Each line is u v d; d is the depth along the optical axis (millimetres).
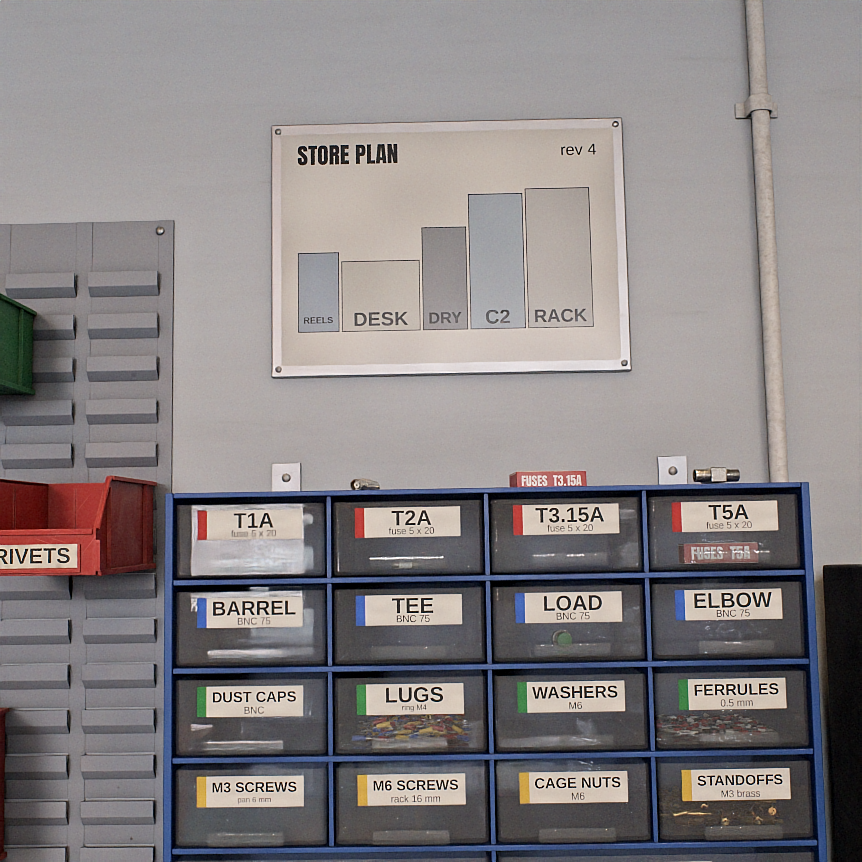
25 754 976
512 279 1006
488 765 826
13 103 1039
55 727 969
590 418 998
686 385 1000
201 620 810
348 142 1023
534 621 806
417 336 1002
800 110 1025
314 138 1024
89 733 973
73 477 998
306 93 1035
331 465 998
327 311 1006
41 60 1043
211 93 1037
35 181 1031
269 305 1014
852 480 988
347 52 1038
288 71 1038
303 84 1036
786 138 1022
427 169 1019
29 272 1019
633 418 998
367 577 811
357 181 1019
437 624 807
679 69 1031
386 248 1012
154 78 1039
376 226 1014
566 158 1018
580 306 1003
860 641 826
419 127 1023
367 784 796
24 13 1048
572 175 1016
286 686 804
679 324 1006
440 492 816
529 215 1012
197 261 1020
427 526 815
